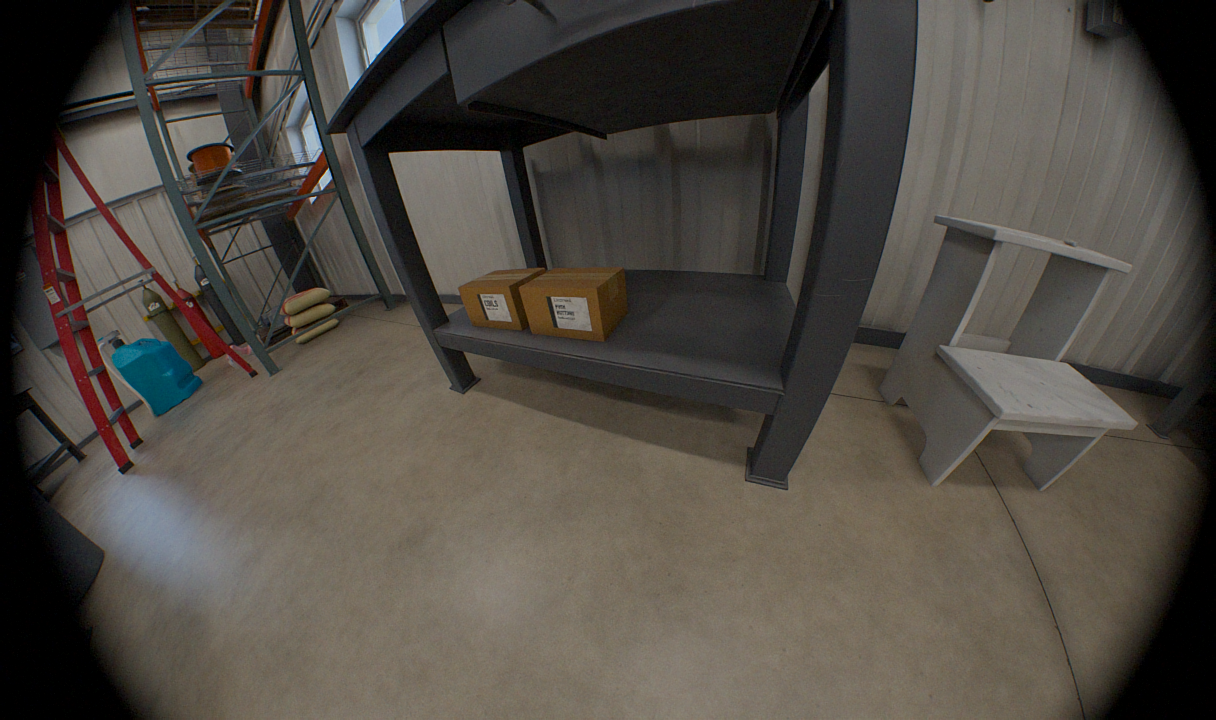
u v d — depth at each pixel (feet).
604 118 1.790
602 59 0.901
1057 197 1.019
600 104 1.473
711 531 1.400
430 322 2.363
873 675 0.633
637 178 2.951
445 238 4.888
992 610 0.592
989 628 0.541
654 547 1.369
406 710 0.662
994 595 0.637
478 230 4.413
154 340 2.951
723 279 2.678
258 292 8.137
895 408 1.880
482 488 1.789
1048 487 0.869
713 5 0.538
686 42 0.789
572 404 2.498
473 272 5.079
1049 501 0.804
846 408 1.999
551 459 1.979
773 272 2.461
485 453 2.073
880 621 0.802
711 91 1.327
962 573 0.800
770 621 0.957
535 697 0.787
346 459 2.049
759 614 0.995
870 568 1.018
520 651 0.955
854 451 1.646
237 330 7.134
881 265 2.304
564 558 1.357
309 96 3.439
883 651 0.695
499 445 2.138
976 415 1.006
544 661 0.920
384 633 0.945
